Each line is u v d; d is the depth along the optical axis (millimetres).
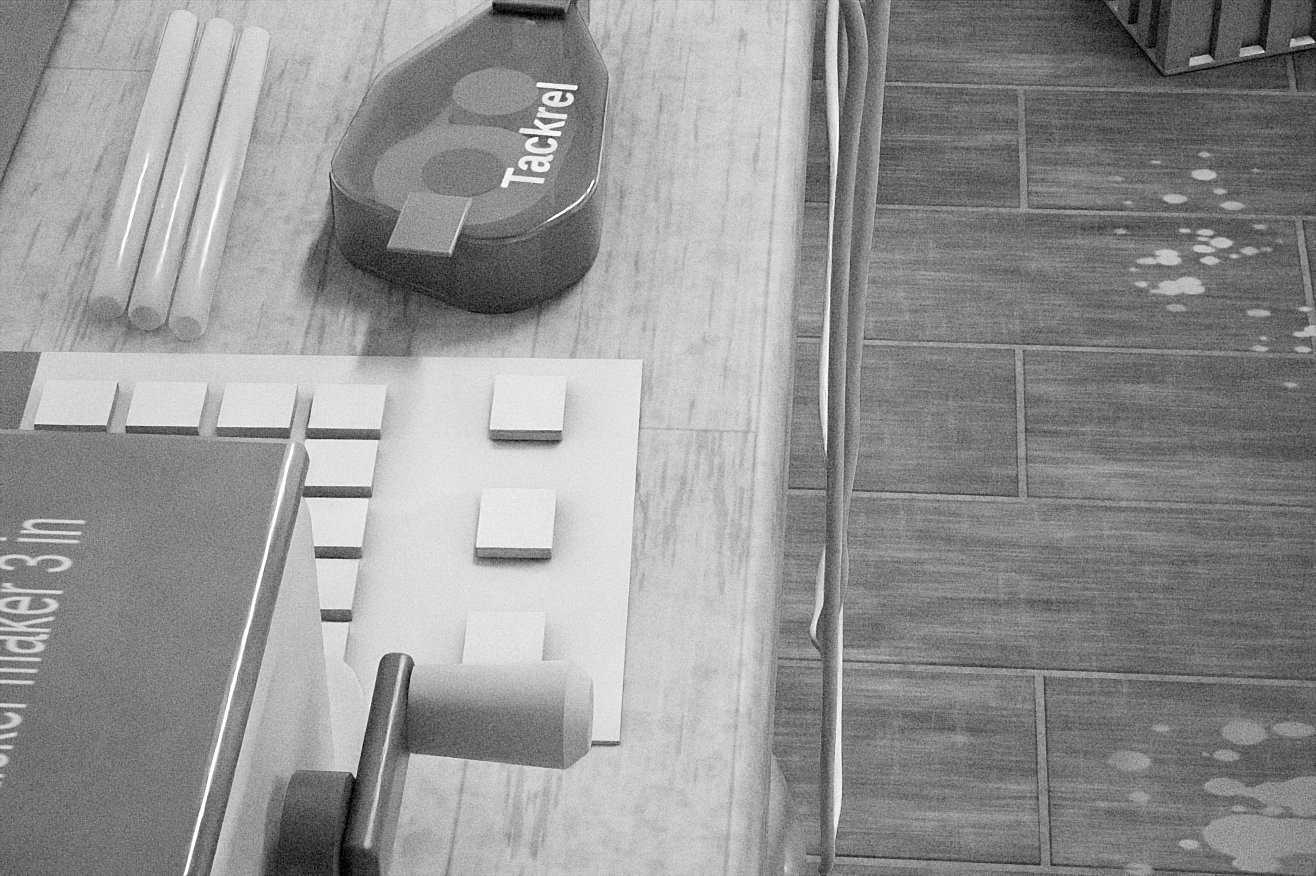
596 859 503
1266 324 2103
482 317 612
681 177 647
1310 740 1807
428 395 592
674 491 572
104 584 415
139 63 681
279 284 620
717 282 620
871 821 1761
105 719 396
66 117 665
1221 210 2202
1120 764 1793
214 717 396
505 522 560
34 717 396
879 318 2112
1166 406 2038
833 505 864
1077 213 2203
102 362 600
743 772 518
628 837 507
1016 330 2101
